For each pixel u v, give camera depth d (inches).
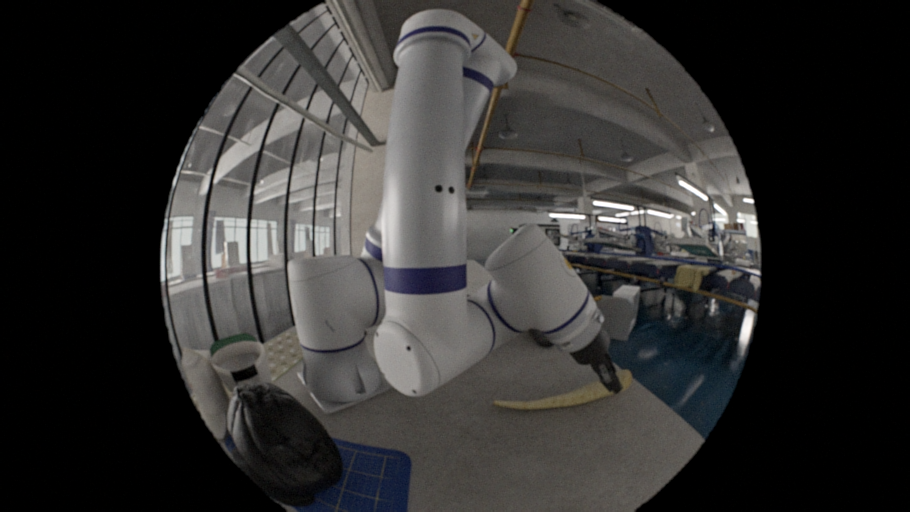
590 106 107.25
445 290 9.72
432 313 9.57
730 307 56.14
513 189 412.21
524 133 213.25
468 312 12.32
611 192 417.58
